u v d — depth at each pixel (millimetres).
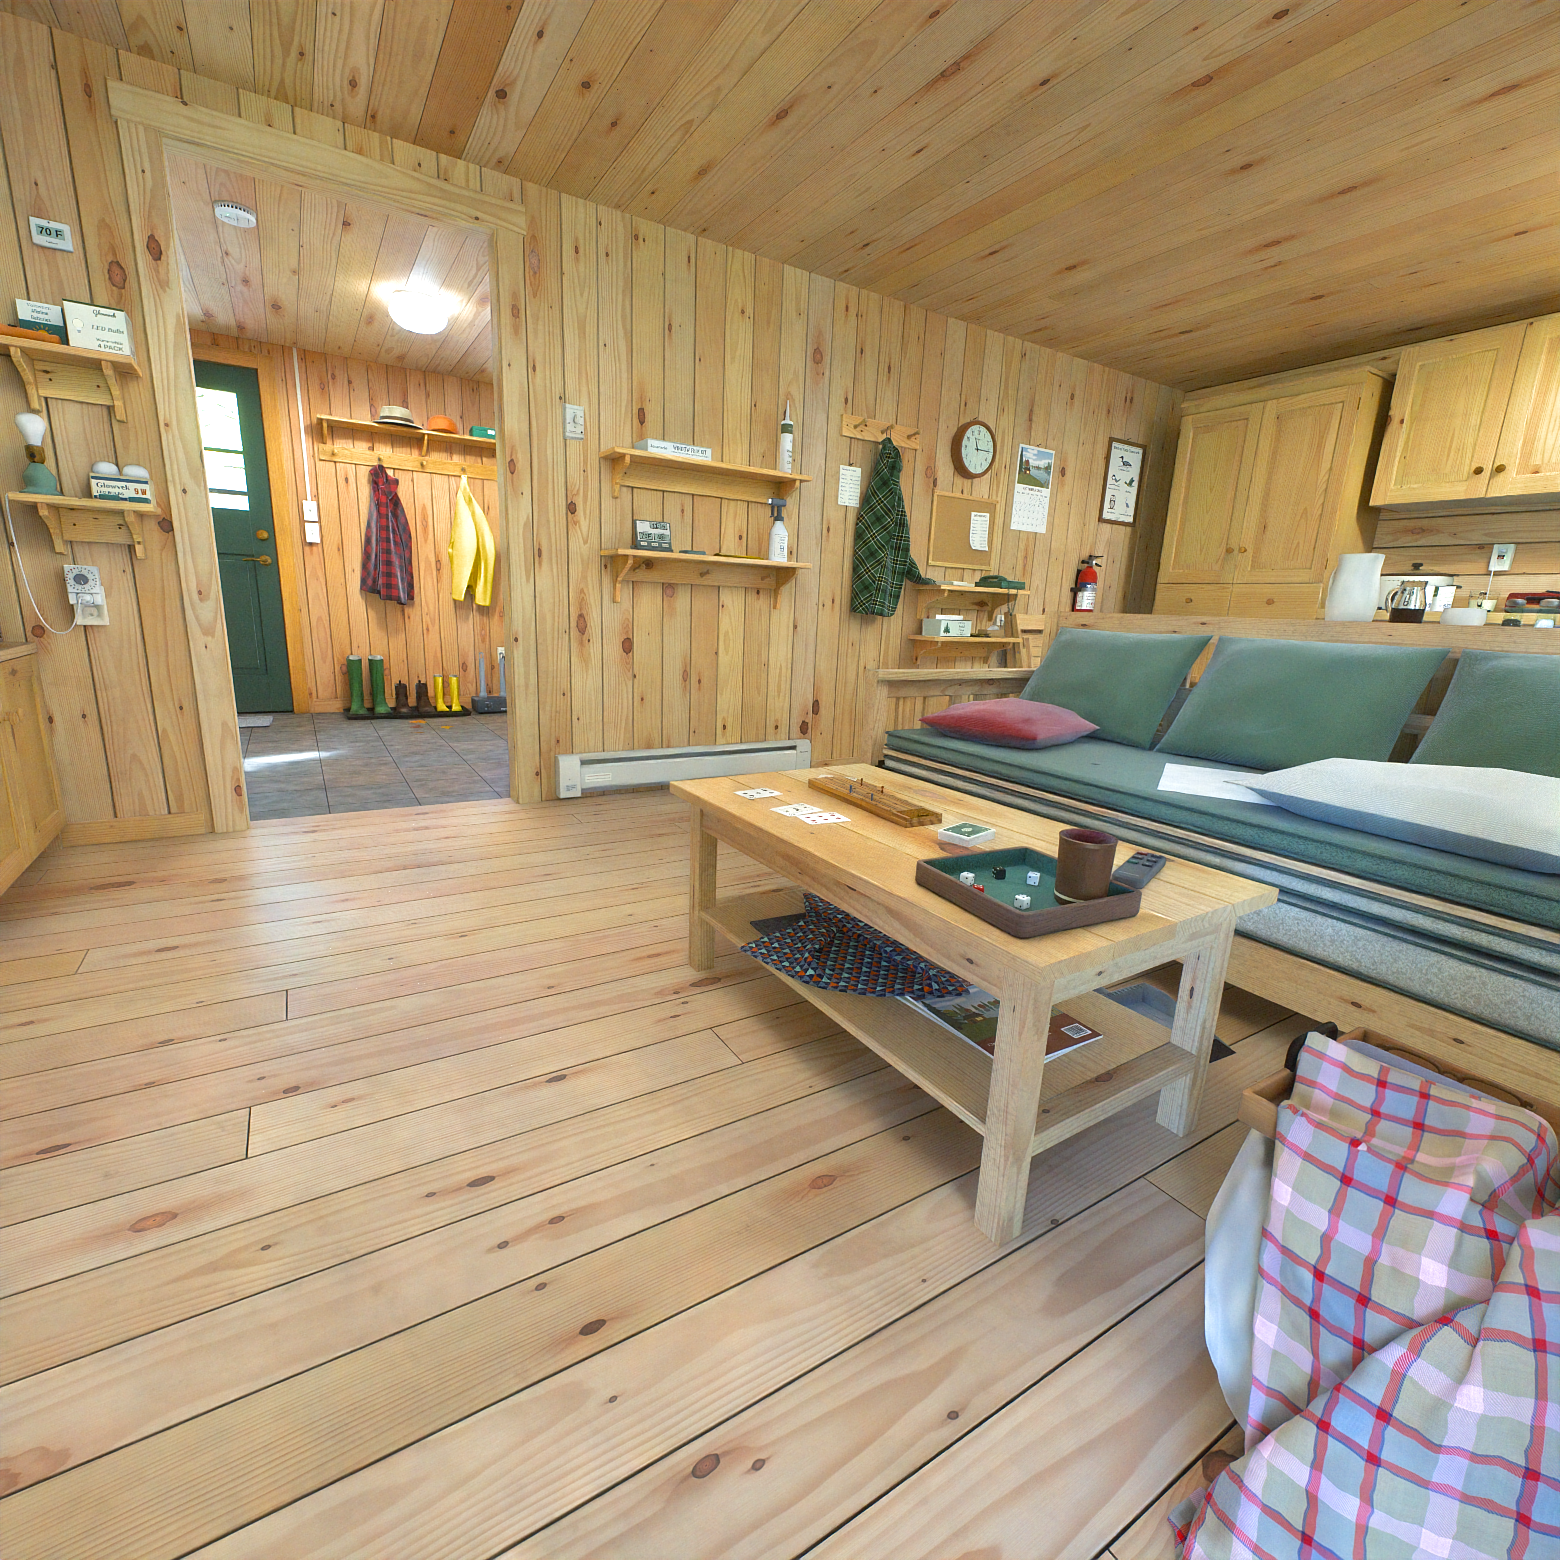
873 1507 717
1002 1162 998
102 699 2336
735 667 3460
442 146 2442
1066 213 2679
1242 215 2645
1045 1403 819
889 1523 705
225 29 1972
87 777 2357
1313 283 3142
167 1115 1199
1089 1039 1229
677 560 3156
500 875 2278
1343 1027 1405
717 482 3203
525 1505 707
